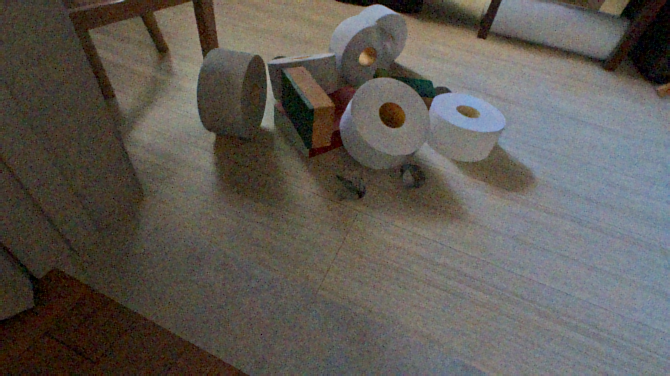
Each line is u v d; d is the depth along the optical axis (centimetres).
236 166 56.0
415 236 49.4
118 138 41.8
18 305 33.5
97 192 40.8
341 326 37.9
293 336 36.5
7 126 28.9
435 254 47.4
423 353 36.8
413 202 54.8
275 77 66.1
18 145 30.2
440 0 165.7
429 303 41.5
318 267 43.4
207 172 54.1
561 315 42.6
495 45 122.6
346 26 76.0
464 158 64.6
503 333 39.8
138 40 88.0
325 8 131.0
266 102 72.6
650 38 119.9
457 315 40.8
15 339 33.0
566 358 38.5
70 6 56.1
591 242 53.0
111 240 42.5
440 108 64.9
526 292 44.5
